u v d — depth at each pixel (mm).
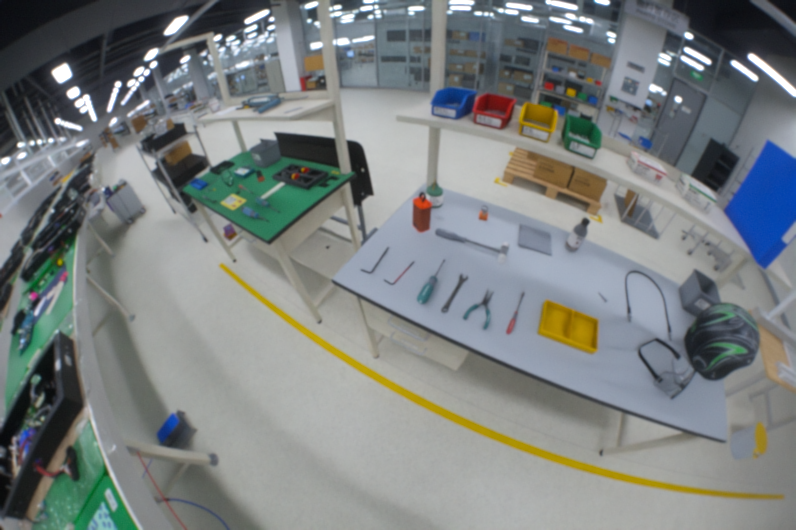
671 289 725
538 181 2466
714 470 525
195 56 8872
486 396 1221
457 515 806
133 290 1673
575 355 601
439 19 604
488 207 1063
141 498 288
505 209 1055
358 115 4617
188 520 612
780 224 190
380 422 1145
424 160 3045
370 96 5991
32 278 692
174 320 1496
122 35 3363
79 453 246
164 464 797
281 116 810
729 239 340
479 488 892
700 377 459
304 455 1004
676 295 702
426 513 822
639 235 2120
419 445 1062
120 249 2110
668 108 3134
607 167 511
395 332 931
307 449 1027
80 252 1021
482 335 665
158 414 1000
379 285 788
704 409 383
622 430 839
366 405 1207
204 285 1739
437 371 1334
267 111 914
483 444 1046
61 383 310
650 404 457
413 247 899
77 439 274
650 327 626
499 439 1055
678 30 1107
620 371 546
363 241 2004
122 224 2522
